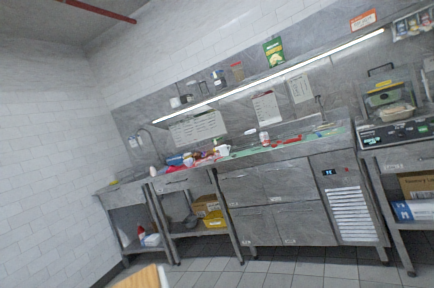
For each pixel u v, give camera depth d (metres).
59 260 2.366
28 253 2.211
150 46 2.634
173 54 2.538
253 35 2.153
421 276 1.592
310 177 1.692
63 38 2.758
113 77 2.957
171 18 2.453
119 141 3.126
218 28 2.272
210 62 2.382
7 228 2.142
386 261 1.706
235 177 1.898
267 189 1.853
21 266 2.166
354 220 1.648
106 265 2.683
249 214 1.927
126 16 2.534
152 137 2.925
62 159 2.551
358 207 1.621
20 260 2.167
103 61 2.959
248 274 2.000
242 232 2.045
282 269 1.933
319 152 1.639
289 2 1.988
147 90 2.793
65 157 2.577
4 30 2.410
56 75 2.721
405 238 1.911
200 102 2.188
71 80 2.833
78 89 2.869
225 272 2.118
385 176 1.990
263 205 1.906
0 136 2.236
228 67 2.309
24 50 2.557
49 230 2.346
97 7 2.261
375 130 1.458
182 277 2.267
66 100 2.729
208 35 2.328
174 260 2.594
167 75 2.630
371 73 1.866
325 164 1.641
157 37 2.571
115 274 2.741
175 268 2.446
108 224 2.778
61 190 2.482
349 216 1.655
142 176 2.825
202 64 2.424
